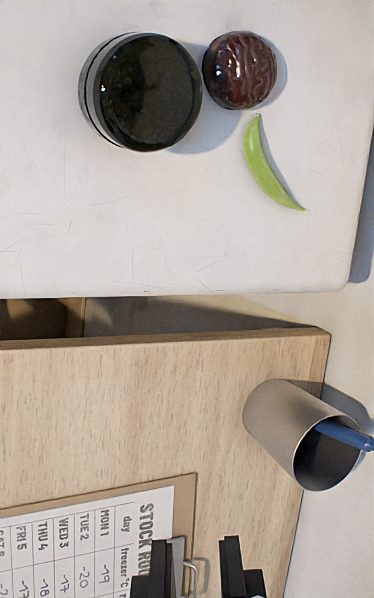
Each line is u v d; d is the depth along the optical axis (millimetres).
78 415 652
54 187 492
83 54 474
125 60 435
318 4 531
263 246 571
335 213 589
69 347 631
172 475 711
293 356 729
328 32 541
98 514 684
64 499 666
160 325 1097
